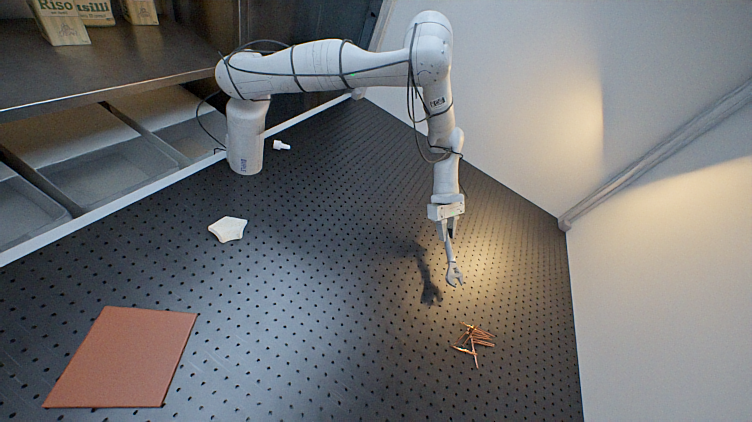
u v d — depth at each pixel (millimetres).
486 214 1104
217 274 596
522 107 1101
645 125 961
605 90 958
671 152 940
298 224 754
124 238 577
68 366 422
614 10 844
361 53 486
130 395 426
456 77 1150
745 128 759
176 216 647
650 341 650
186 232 631
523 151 1193
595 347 767
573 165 1135
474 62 1090
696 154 853
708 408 497
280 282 633
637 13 827
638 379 625
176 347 483
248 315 570
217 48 1161
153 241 593
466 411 594
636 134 986
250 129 689
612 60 908
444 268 839
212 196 715
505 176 1291
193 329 517
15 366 411
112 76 840
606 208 1080
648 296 719
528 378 698
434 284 785
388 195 966
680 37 815
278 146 898
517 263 975
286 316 590
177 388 457
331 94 2637
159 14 1173
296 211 780
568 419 665
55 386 405
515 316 814
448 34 464
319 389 526
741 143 743
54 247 523
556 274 1013
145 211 629
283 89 575
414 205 981
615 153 1046
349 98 1329
